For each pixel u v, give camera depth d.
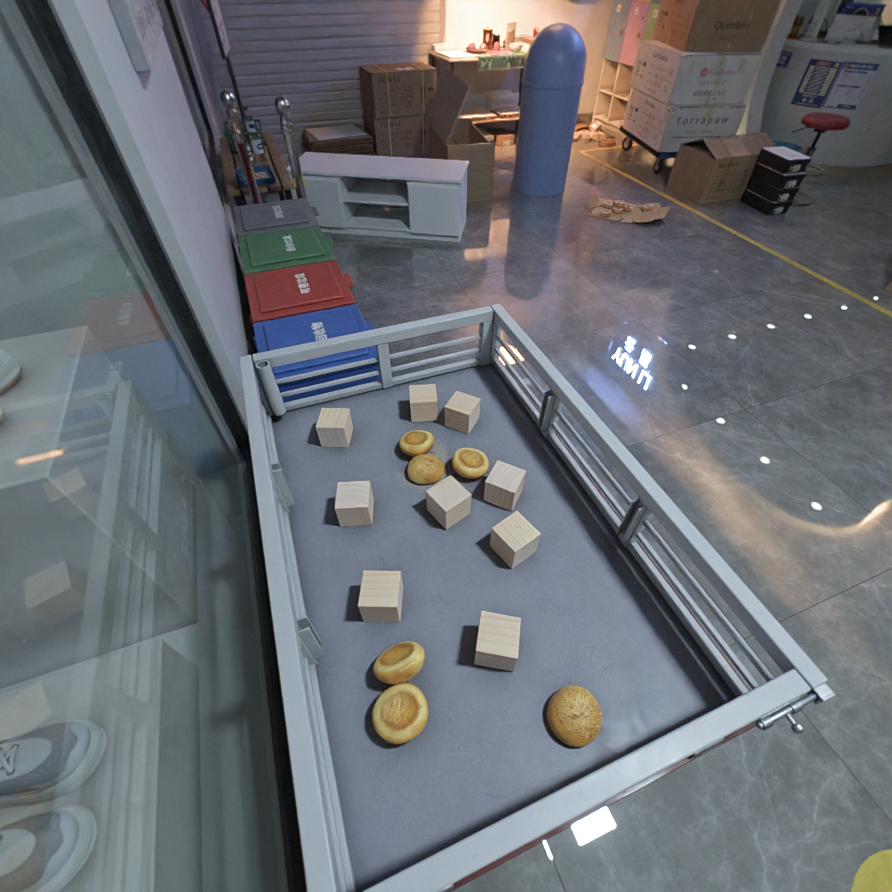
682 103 3.841
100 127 0.762
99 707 0.797
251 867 0.793
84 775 0.711
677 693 0.672
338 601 0.763
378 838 0.561
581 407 0.853
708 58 3.638
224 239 1.904
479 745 0.627
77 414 0.803
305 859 0.429
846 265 3.073
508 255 3.142
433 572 0.800
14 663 0.936
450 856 0.431
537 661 0.701
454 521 0.858
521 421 1.056
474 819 0.574
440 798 0.588
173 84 1.649
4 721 0.782
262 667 1.012
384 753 0.620
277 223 2.053
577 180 4.163
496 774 0.605
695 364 2.331
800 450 1.935
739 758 1.197
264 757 0.900
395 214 3.442
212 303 1.141
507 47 4.477
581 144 4.925
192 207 1.263
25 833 0.624
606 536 0.851
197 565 1.177
